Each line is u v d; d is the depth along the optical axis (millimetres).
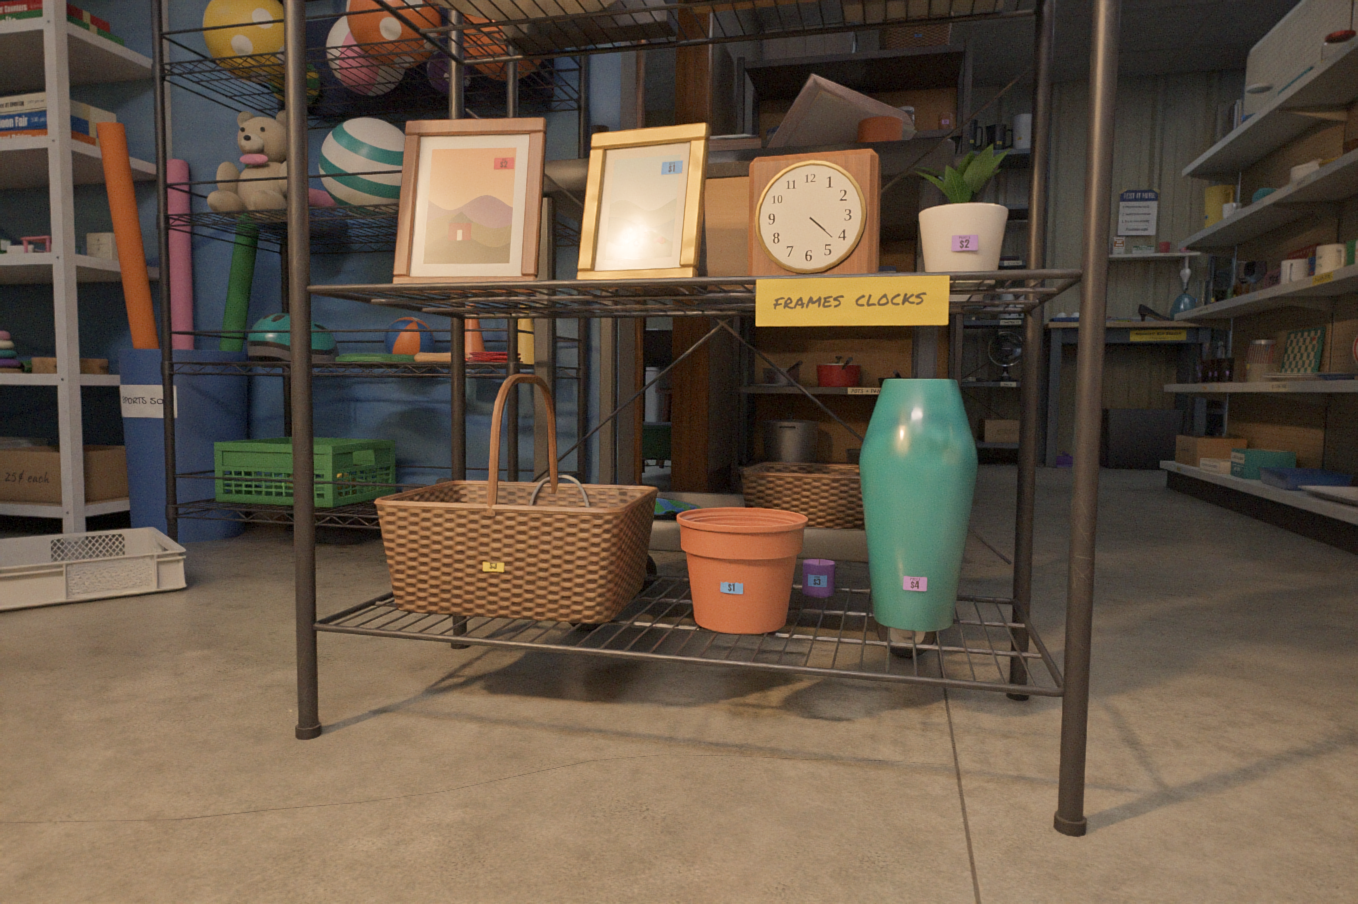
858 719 1231
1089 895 805
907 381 1116
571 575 1136
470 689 1336
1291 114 3295
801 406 4217
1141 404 5679
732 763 1081
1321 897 806
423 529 1162
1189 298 5312
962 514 1114
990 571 2256
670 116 6331
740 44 4203
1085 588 896
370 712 1238
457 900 787
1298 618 1814
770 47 3807
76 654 1487
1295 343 3488
